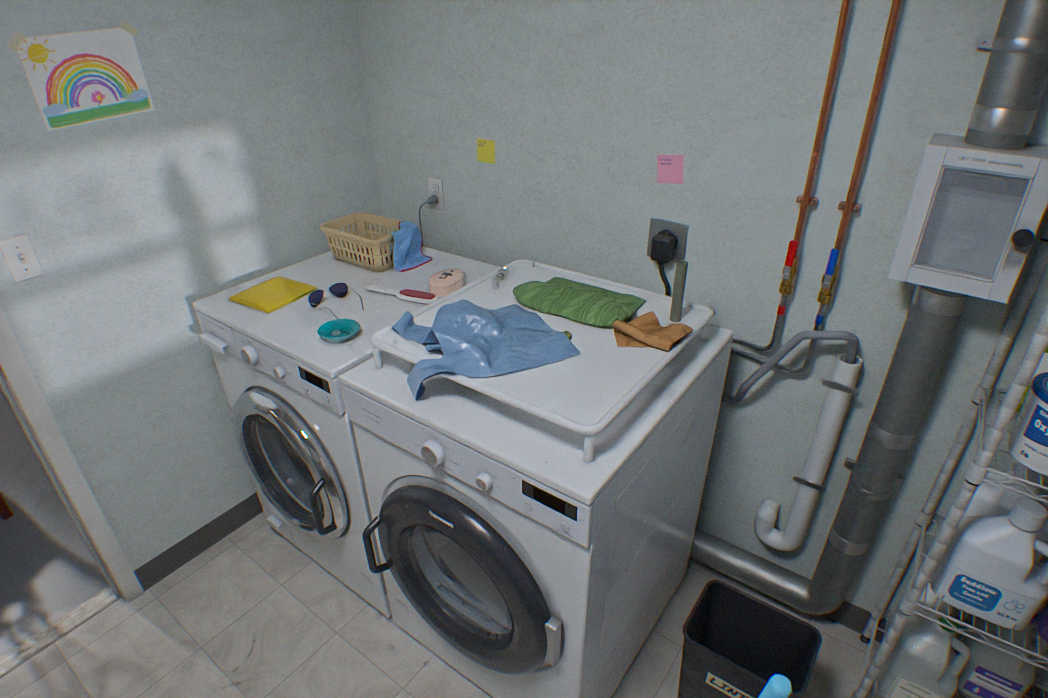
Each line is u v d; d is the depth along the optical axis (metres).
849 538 1.569
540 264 1.728
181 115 1.660
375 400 1.323
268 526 2.249
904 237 1.168
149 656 1.771
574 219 1.833
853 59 1.223
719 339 1.487
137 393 1.789
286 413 1.620
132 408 1.789
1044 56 0.961
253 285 1.845
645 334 1.296
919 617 1.415
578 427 1.050
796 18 1.256
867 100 1.239
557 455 1.109
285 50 1.854
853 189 1.291
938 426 1.421
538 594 1.230
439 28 1.840
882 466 1.434
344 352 1.463
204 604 1.940
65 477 1.668
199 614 1.906
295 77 1.911
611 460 1.093
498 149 1.898
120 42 1.480
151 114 1.595
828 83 1.235
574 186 1.783
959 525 1.227
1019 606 1.160
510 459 1.104
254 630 1.855
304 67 1.926
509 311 1.458
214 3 1.638
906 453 1.431
